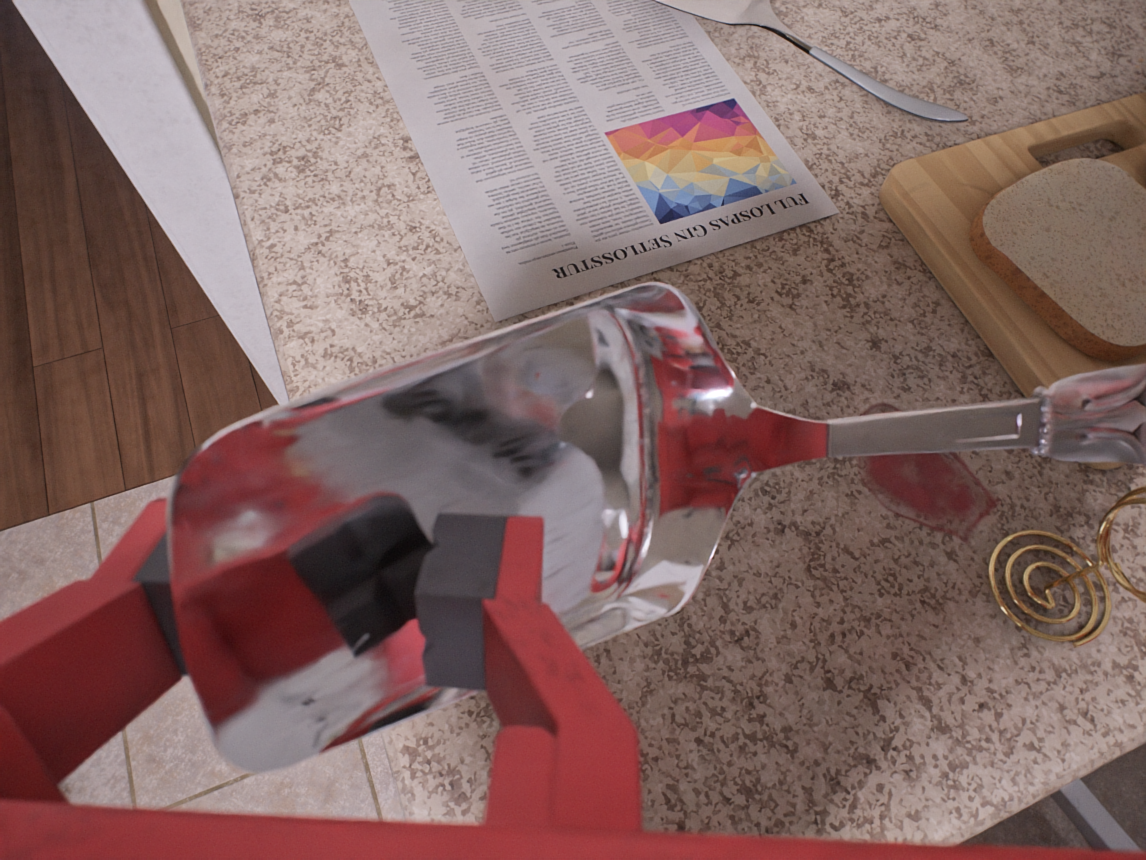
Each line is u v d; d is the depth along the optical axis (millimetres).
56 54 488
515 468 118
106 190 1564
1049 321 363
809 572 319
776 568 319
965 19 498
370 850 53
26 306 1425
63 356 1381
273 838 53
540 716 74
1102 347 350
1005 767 288
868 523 331
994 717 296
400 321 365
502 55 456
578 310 127
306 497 86
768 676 299
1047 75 477
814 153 433
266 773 1089
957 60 478
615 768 67
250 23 458
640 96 446
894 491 338
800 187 419
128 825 54
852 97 457
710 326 374
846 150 436
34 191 1552
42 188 1557
